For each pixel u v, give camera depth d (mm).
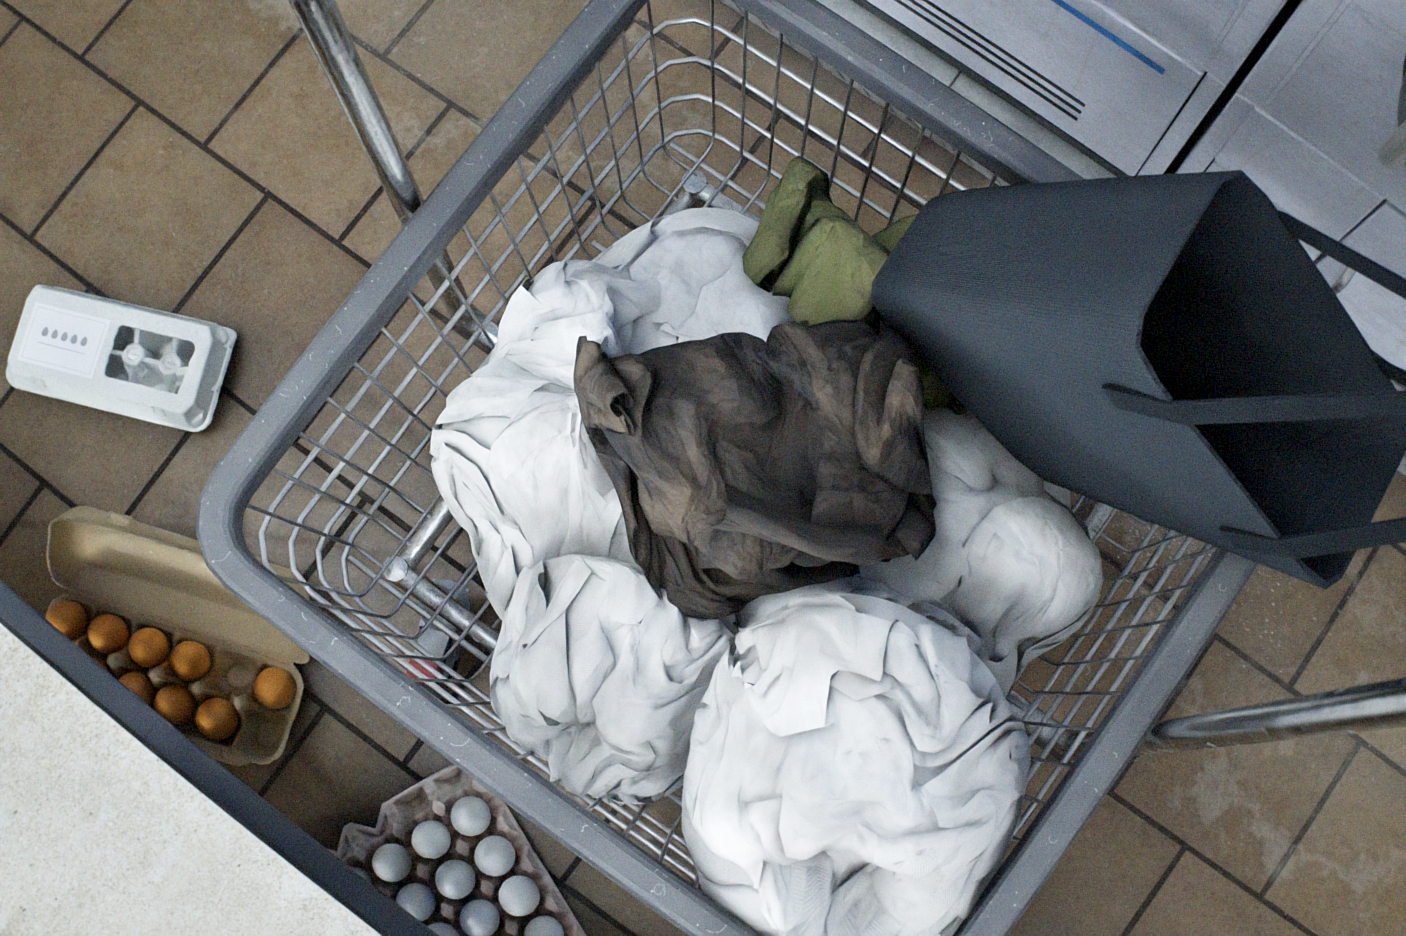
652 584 1178
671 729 1173
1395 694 695
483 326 1354
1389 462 1065
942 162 1889
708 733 1107
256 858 1048
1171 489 1055
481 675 1780
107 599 1758
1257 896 1735
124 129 1897
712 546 1101
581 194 1881
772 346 1125
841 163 1888
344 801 1754
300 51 1915
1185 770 1761
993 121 1167
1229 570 1107
